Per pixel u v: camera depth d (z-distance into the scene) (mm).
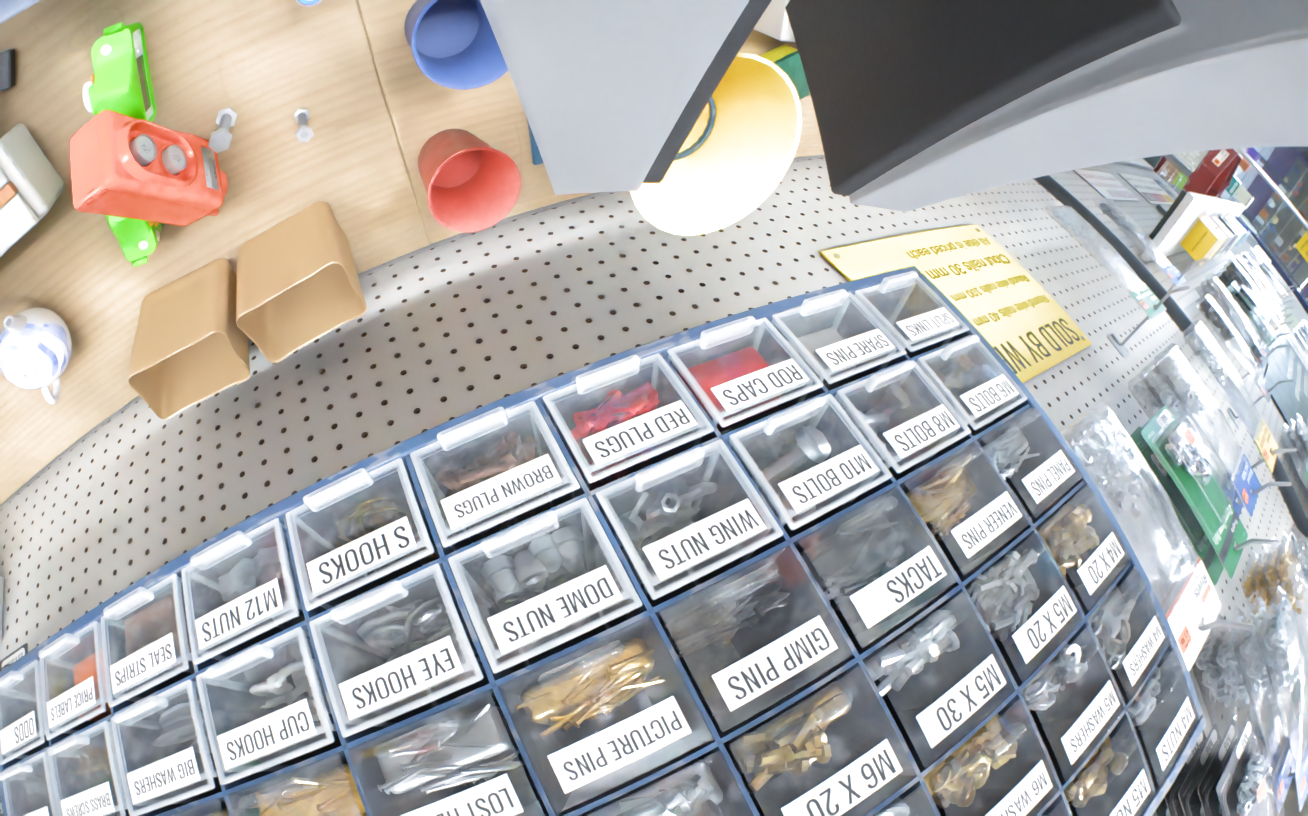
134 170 200
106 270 317
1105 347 440
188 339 336
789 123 301
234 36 217
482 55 305
